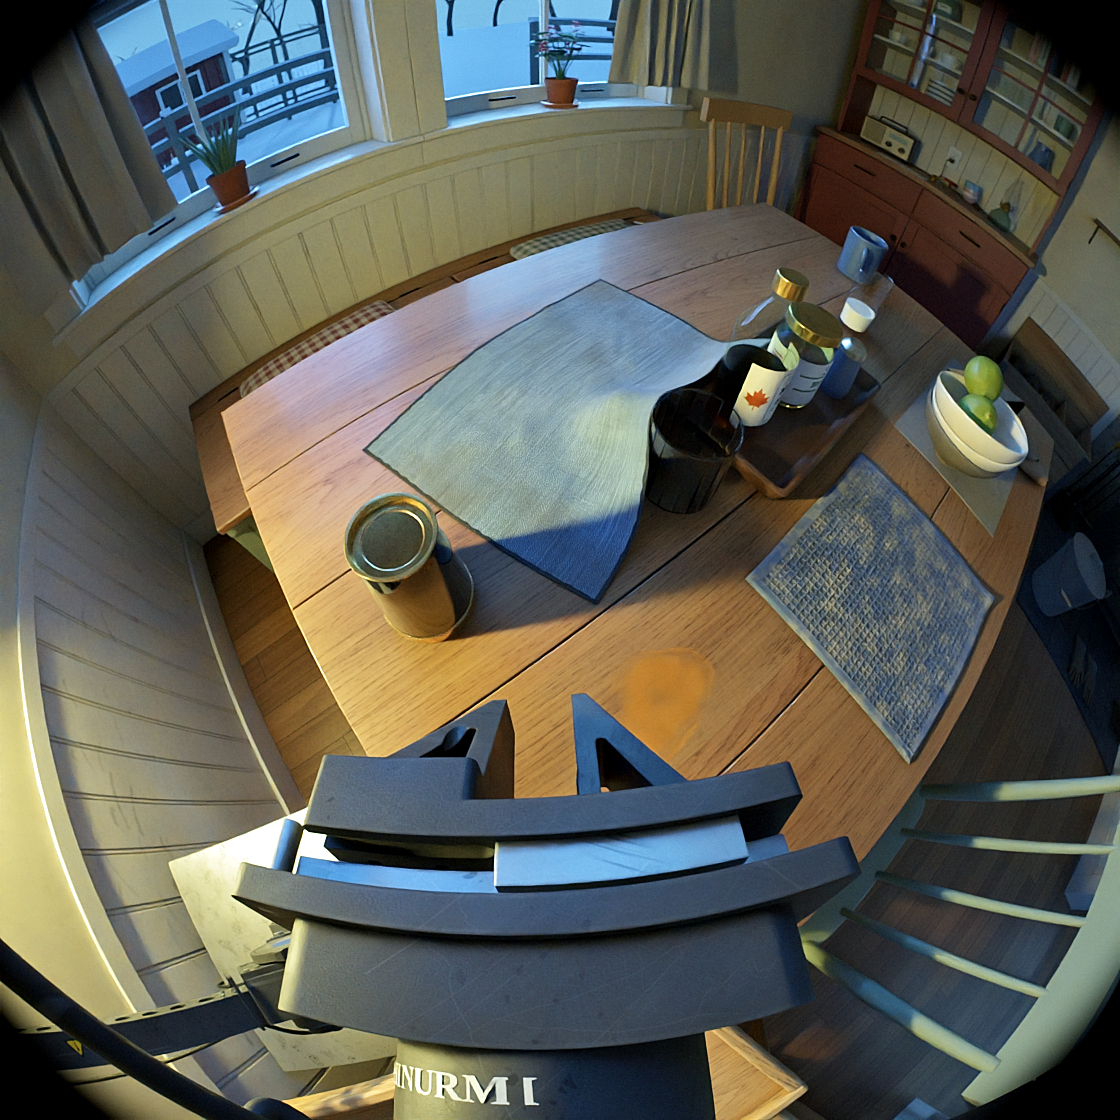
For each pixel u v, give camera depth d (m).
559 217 1.209
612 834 0.066
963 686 0.359
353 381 0.521
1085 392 1.088
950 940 0.704
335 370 0.531
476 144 0.848
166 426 0.902
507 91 0.833
